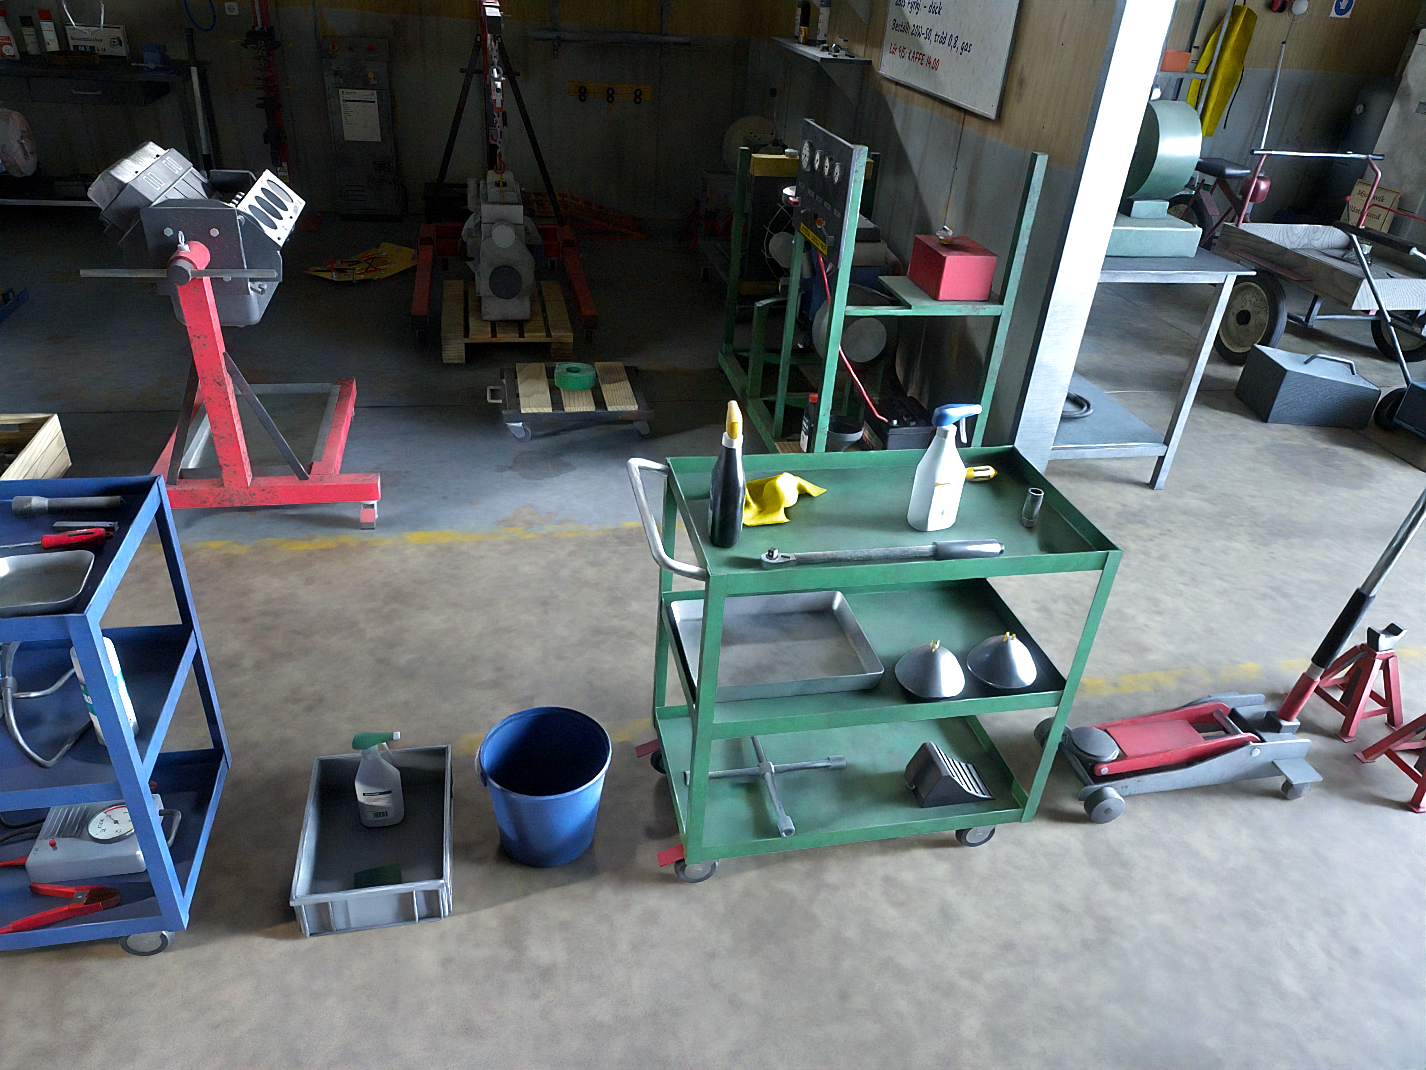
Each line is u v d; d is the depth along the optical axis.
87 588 1.597
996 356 3.426
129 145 6.265
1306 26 7.506
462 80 6.476
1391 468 4.362
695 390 4.536
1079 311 3.354
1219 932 2.168
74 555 1.616
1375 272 5.333
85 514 1.783
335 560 3.146
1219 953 2.121
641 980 1.966
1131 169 3.616
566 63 6.555
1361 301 4.731
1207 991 2.039
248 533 3.243
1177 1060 1.904
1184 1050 1.923
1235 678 2.963
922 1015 1.946
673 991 1.951
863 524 1.960
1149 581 3.400
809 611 2.274
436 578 3.102
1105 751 2.443
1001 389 3.661
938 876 2.243
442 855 2.185
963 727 2.491
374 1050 1.806
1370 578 2.378
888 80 4.517
